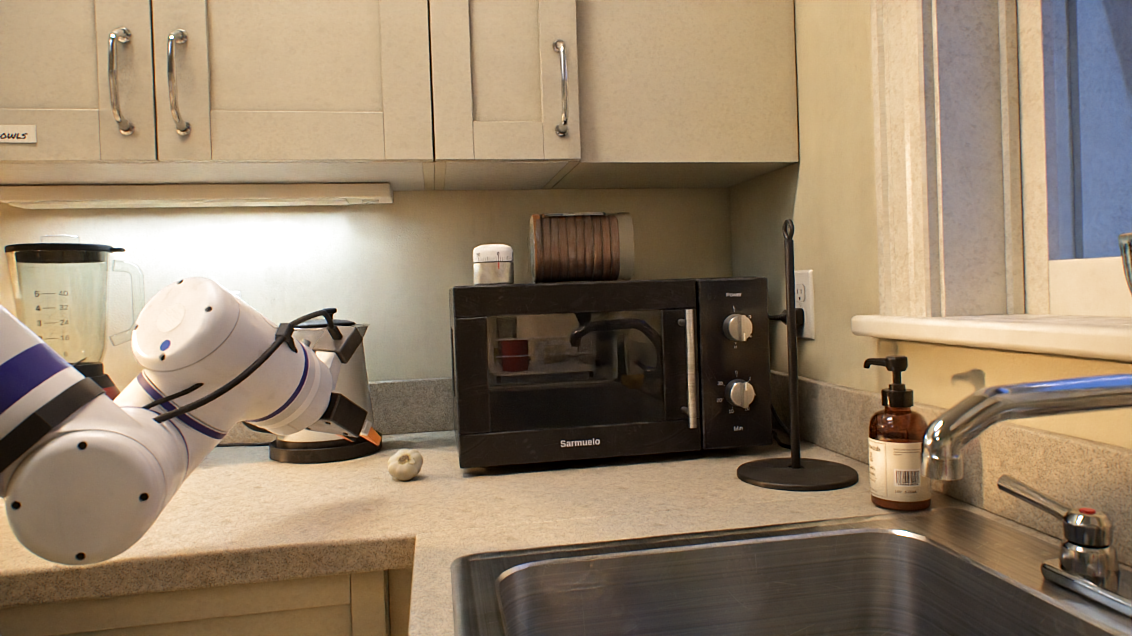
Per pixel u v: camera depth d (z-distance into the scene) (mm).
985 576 660
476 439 1056
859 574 770
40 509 537
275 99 1087
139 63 1047
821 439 1175
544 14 1150
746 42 1235
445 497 959
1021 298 917
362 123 1102
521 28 1152
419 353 1439
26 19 1028
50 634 772
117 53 1042
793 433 1000
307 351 819
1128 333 622
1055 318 797
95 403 583
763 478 967
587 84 1186
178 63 1056
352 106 1107
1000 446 800
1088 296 830
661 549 736
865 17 1053
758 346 1133
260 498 985
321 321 1229
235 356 706
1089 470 691
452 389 1380
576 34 1160
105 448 551
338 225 1411
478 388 1056
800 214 1259
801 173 1251
